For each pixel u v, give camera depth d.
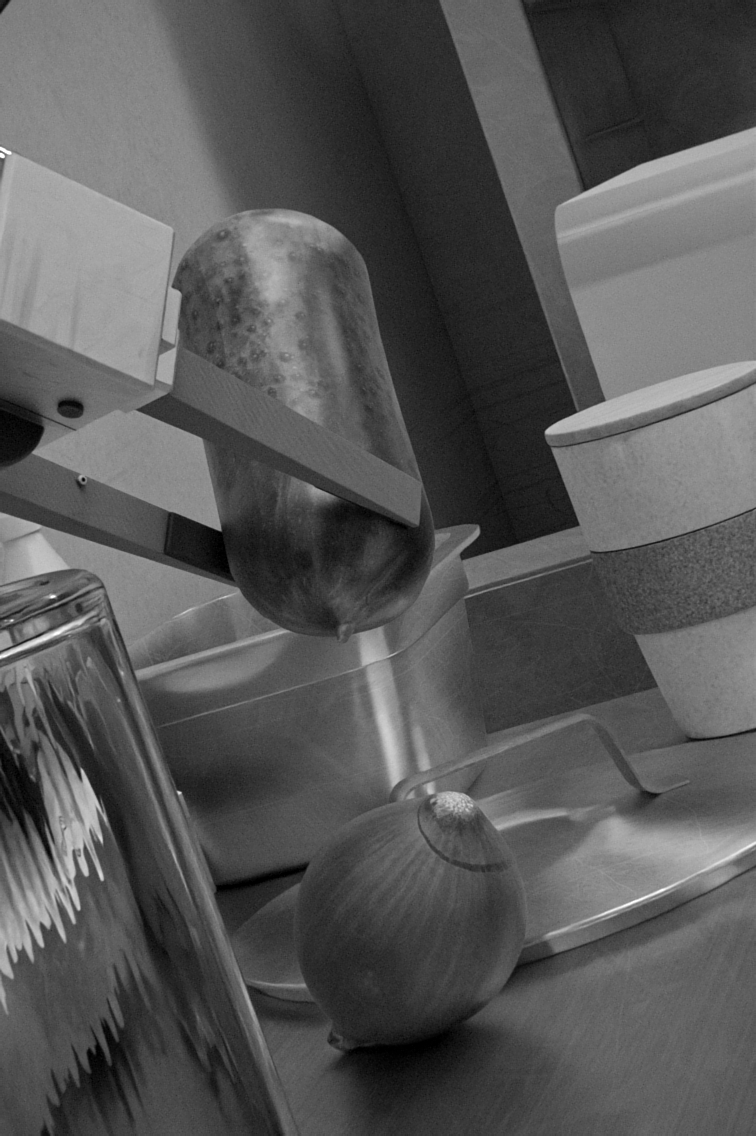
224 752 1.194
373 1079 0.891
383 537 0.760
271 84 3.237
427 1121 0.834
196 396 0.710
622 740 1.246
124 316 0.669
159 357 0.697
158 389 0.696
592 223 2.107
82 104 2.674
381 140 3.599
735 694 1.178
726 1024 0.830
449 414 3.537
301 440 0.735
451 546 1.242
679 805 1.043
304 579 0.757
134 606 2.461
